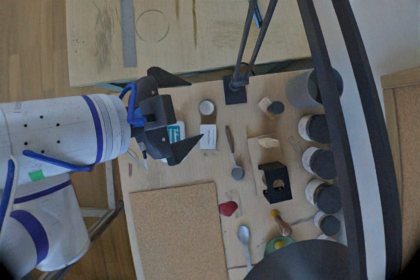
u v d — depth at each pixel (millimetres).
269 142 438
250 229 501
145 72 512
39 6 1278
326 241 197
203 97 511
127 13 514
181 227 496
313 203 466
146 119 279
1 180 205
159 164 505
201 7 518
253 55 339
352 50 118
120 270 1224
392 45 314
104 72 512
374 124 108
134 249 497
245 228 497
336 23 452
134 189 503
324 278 163
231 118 509
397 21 295
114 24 516
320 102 465
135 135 353
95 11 517
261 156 497
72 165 257
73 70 511
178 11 517
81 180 1242
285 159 507
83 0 518
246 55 514
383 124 104
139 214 497
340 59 458
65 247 308
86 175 1244
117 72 512
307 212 502
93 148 275
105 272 1223
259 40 298
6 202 176
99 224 934
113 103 309
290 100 498
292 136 509
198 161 506
